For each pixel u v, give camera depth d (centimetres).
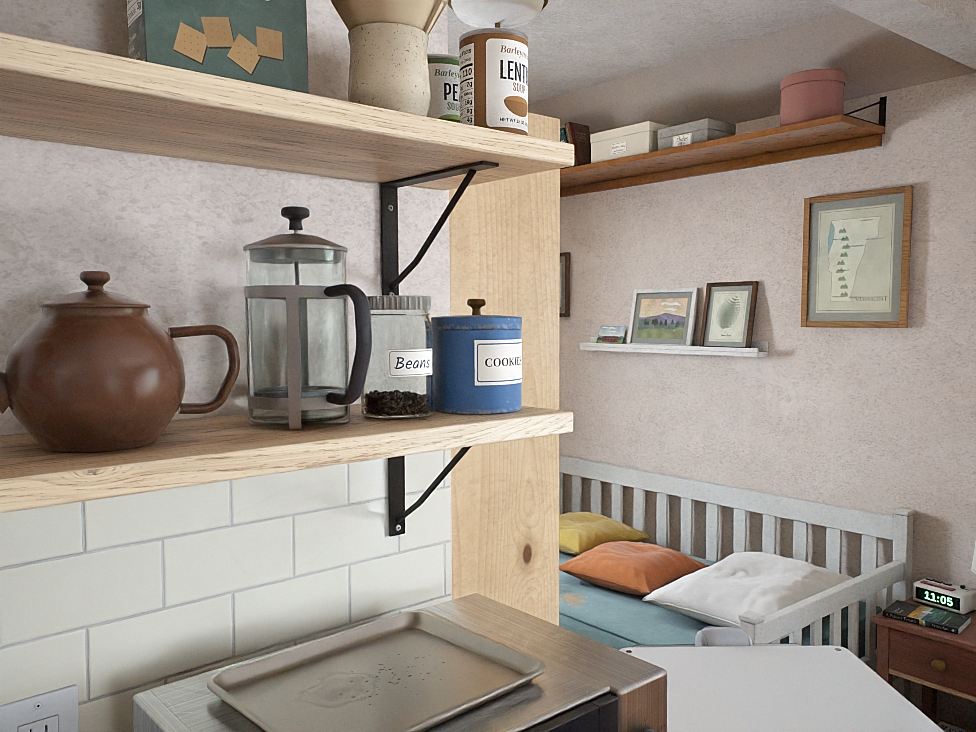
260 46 79.1
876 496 286.7
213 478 66.6
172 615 88.6
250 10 78.3
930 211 269.2
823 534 301.9
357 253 102.1
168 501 87.6
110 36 82.7
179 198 87.7
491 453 129.3
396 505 106.0
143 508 86.0
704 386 337.1
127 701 86.1
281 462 70.4
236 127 72.7
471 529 127.4
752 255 317.8
